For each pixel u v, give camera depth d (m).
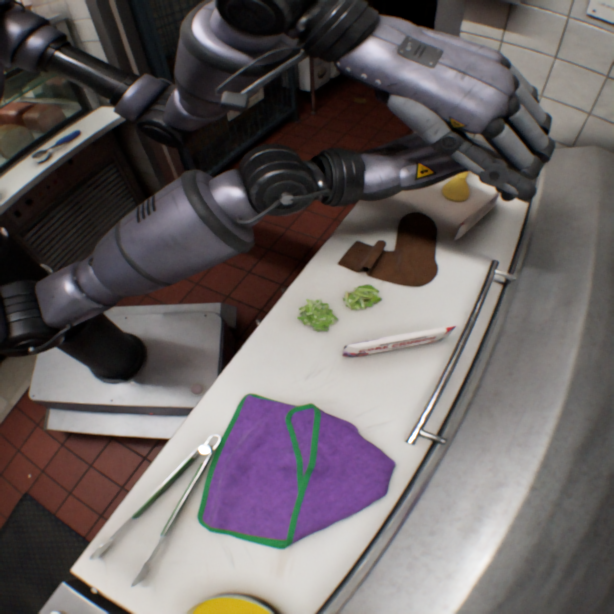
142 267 0.486
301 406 0.491
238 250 0.496
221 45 0.354
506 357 0.458
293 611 0.355
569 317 0.443
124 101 0.619
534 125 0.344
